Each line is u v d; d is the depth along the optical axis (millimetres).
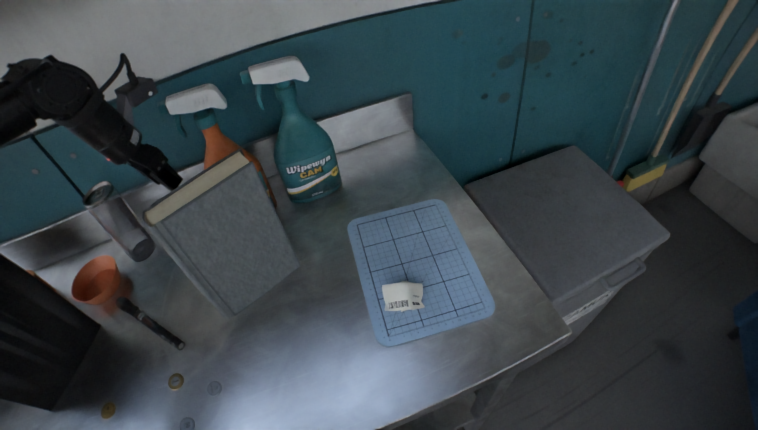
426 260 580
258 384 475
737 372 1113
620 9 791
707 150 1501
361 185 710
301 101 682
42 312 446
